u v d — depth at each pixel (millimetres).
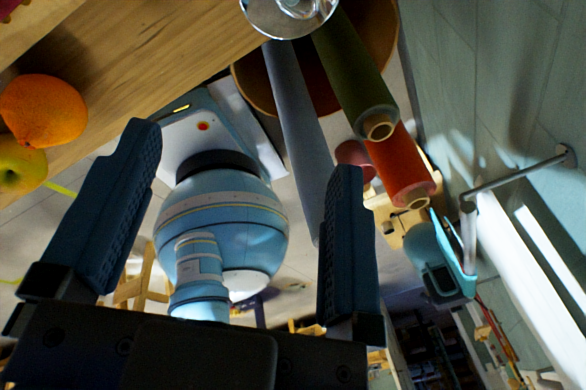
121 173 121
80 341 82
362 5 861
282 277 3322
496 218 590
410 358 5988
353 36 544
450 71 869
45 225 1839
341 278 119
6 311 2698
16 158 352
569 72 424
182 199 1094
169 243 1067
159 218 1123
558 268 524
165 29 322
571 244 635
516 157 704
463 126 974
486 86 691
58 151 421
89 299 115
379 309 115
